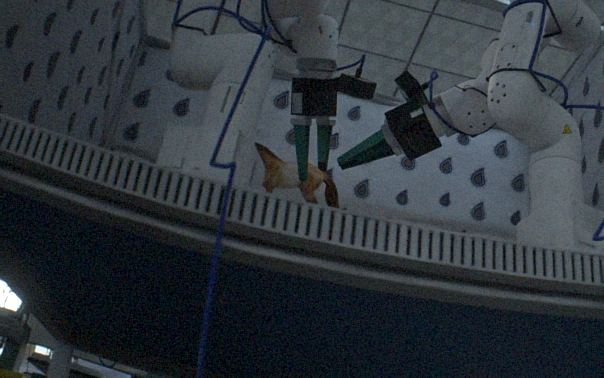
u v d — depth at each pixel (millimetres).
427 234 756
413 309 933
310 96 1203
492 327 998
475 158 2108
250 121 856
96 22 1336
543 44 1243
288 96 1960
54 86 1112
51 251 848
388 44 5262
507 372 1219
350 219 728
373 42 5238
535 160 1031
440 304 916
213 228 688
